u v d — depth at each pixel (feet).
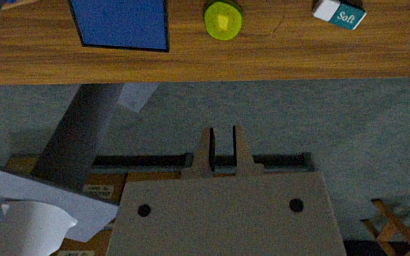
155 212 0.400
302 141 5.136
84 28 1.008
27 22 1.038
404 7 0.945
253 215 0.369
